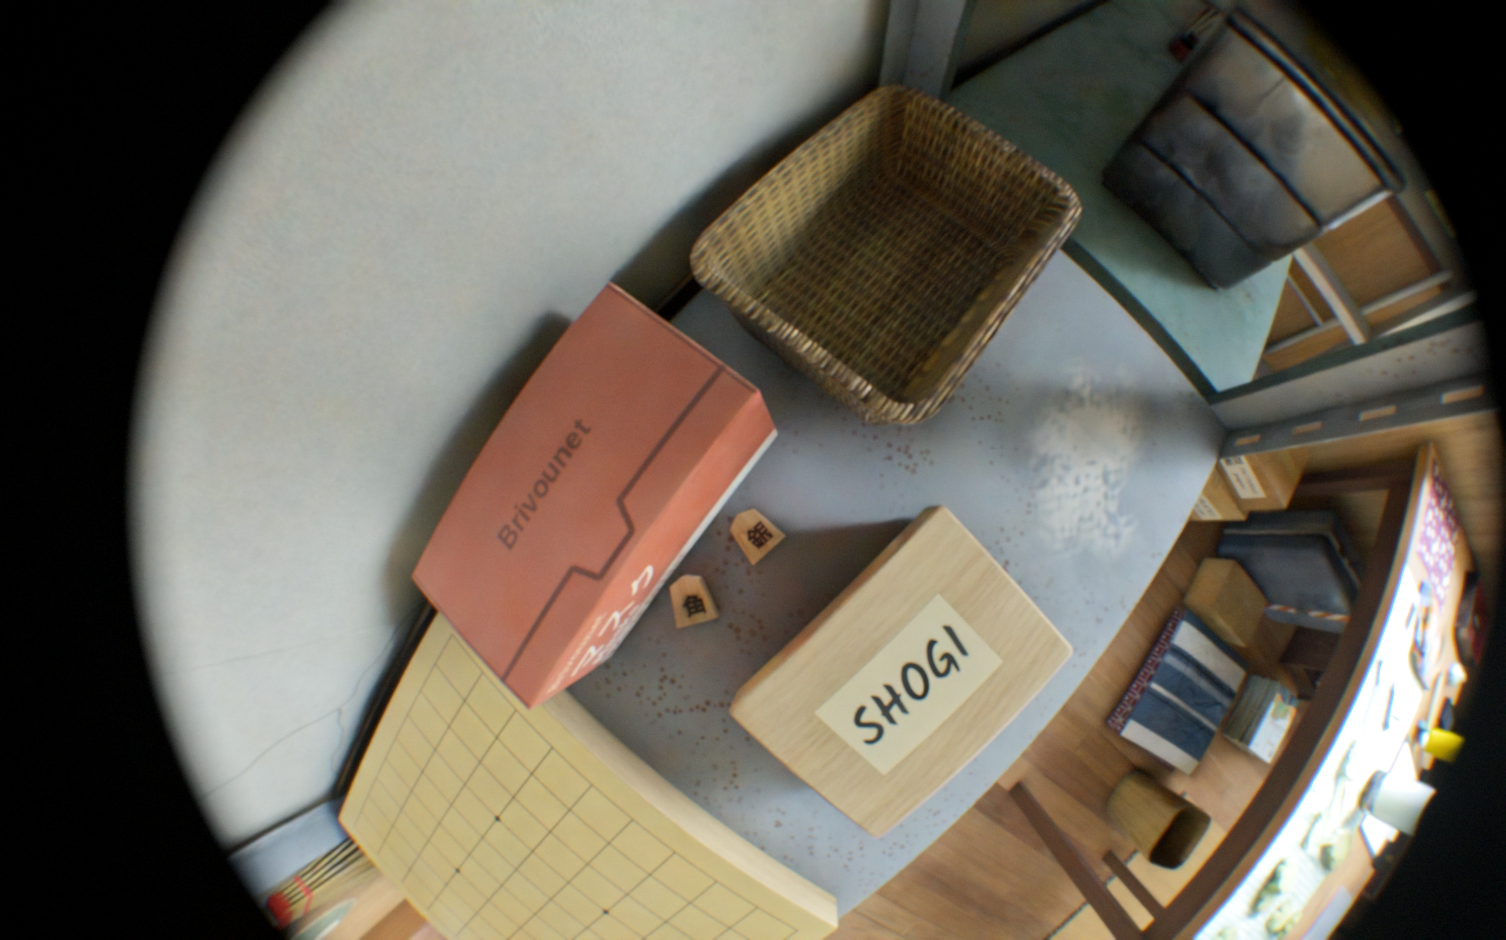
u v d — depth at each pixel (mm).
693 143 168
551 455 159
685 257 235
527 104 96
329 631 155
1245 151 154
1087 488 244
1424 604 405
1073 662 236
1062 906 1038
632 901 195
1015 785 1075
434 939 935
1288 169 140
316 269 74
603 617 171
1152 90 277
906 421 176
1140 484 245
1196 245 236
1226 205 193
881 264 250
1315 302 554
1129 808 969
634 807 201
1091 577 240
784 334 179
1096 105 272
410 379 133
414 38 53
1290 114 115
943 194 245
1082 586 240
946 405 248
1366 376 129
